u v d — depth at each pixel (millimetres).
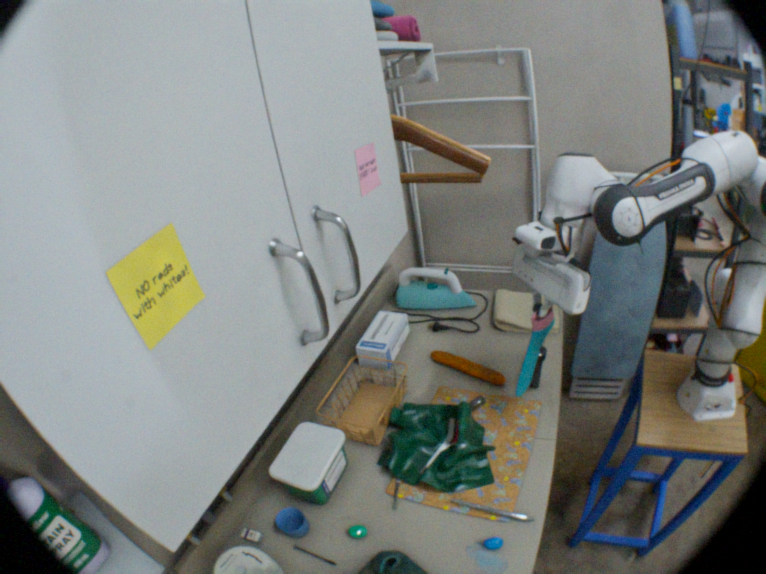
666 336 1939
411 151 1672
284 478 720
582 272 621
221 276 352
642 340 1517
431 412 940
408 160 1698
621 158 1325
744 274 574
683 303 1564
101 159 224
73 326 208
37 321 180
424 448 856
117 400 238
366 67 610
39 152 174
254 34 357
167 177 285
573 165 603
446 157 779
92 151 215
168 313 292
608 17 1062
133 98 241
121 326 248
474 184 1641
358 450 901
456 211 1736
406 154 1625
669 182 490
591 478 1380
